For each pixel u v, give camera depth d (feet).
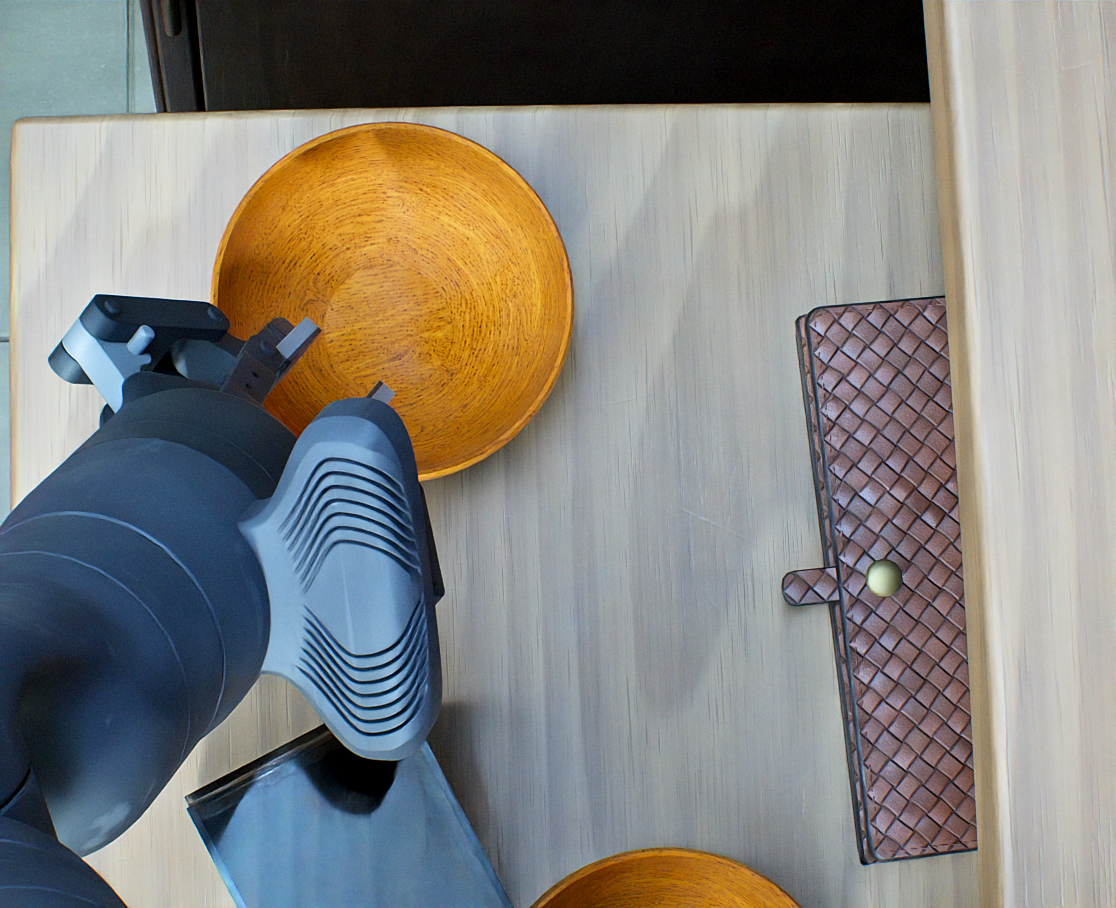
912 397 3.138
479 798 3.090
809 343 3.141
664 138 3.243
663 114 3.248
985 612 1.775
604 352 3.192
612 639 3.134
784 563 3.167
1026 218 1.817
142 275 3.161
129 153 3.184
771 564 3.165
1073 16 1.845
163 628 2.094
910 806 3.057
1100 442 1.794
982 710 1.781
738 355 3.205
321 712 2.302
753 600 3.156
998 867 1.747
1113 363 1.805
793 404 3.200
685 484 3.173
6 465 5.998
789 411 3.198
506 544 3.143
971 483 1.801
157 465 2.265
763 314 3.216
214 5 3.977
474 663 3.116
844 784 3.128
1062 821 1.748
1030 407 1.794
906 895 3.111
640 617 3.141
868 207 3.250
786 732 3.133
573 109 3.242
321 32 4.123
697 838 3.103
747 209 3.236
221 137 3.197
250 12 4.016
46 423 3.121
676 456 3.177
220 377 2.722
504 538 3.144
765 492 3.179
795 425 3.196
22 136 3.177
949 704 3.080
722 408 3.192
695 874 2.975
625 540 3.155
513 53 4.265
